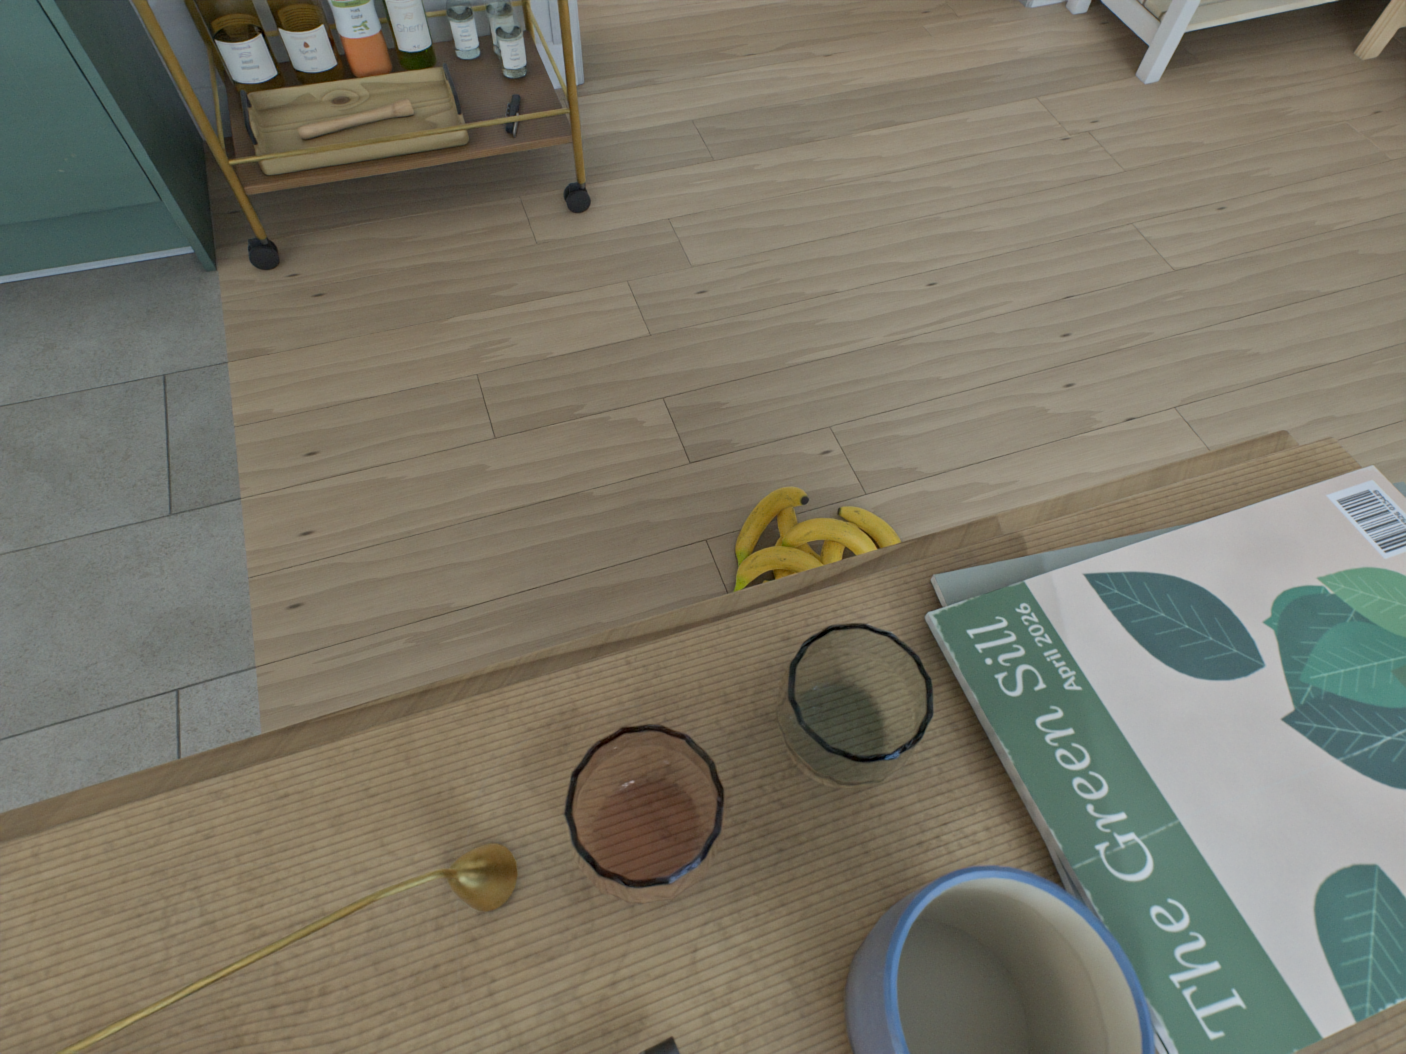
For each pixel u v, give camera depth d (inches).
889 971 10.64
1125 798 14.84
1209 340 63.17
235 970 12.34
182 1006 13.34
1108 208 70.72
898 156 73.42
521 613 49.38
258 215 66.17
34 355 57.95
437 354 59.58
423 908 14.14
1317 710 15.85
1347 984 13.51
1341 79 81.38
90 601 48.78
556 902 14.25
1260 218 70.62
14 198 54.66
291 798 14.98
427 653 47.86
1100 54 82.59
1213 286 66.21
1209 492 19.25
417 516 52.56
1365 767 15.33
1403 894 14.24
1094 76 80.64
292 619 48.64
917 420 58.18
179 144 63.07
